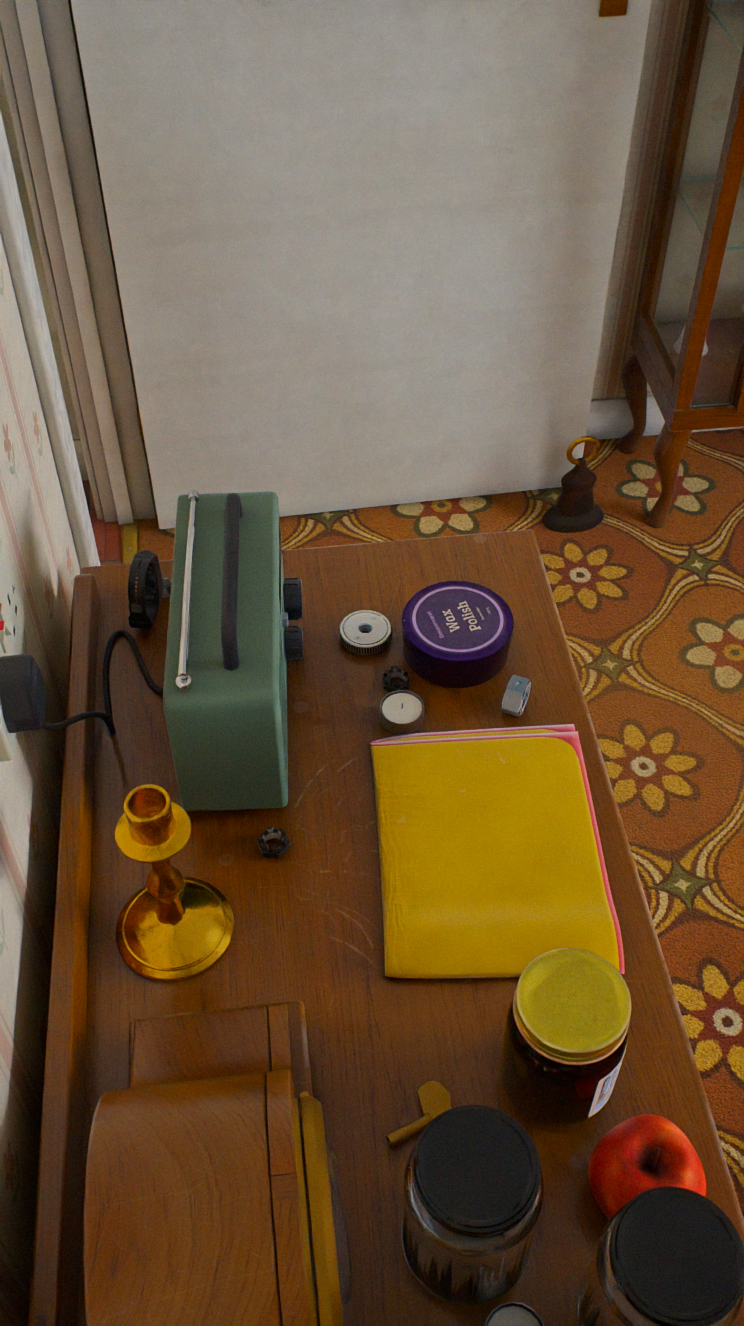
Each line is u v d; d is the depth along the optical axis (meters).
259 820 1.051
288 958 0.967
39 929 1.001
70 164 2.005
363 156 2.020
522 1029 0.808
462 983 0.953
